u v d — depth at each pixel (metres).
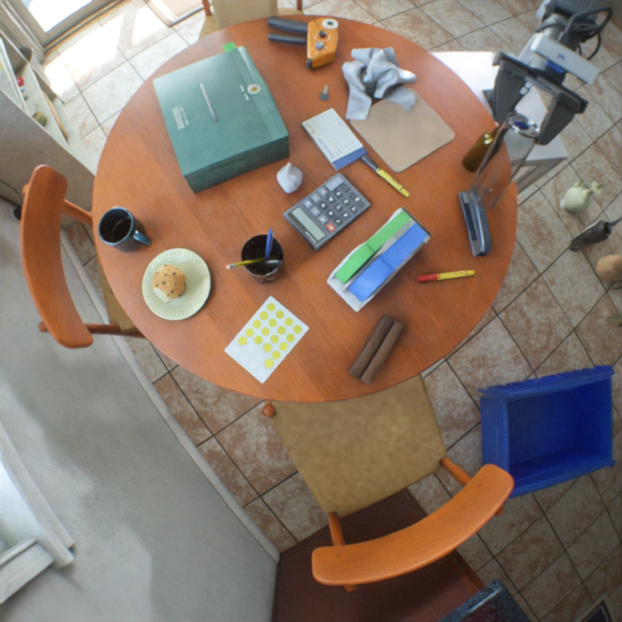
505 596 0.534
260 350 0.751
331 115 0.800
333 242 0.776
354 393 0.742
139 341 1.499
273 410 1.020
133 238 0.694
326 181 0.792
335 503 1.007
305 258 0.772
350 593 0.886
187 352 0.750
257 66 0.829
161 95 0.721
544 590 1.357
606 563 1.363
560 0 0.311
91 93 1.645
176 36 1.684
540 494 1.422
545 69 0.361
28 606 0.377
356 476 1.020
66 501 0.636
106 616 0.497
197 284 0.757
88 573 0.545
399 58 0.836
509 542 1.396
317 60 0.799
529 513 1.412
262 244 0.732
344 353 0.751
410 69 0.832
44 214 0.828
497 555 1.390
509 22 1.725
